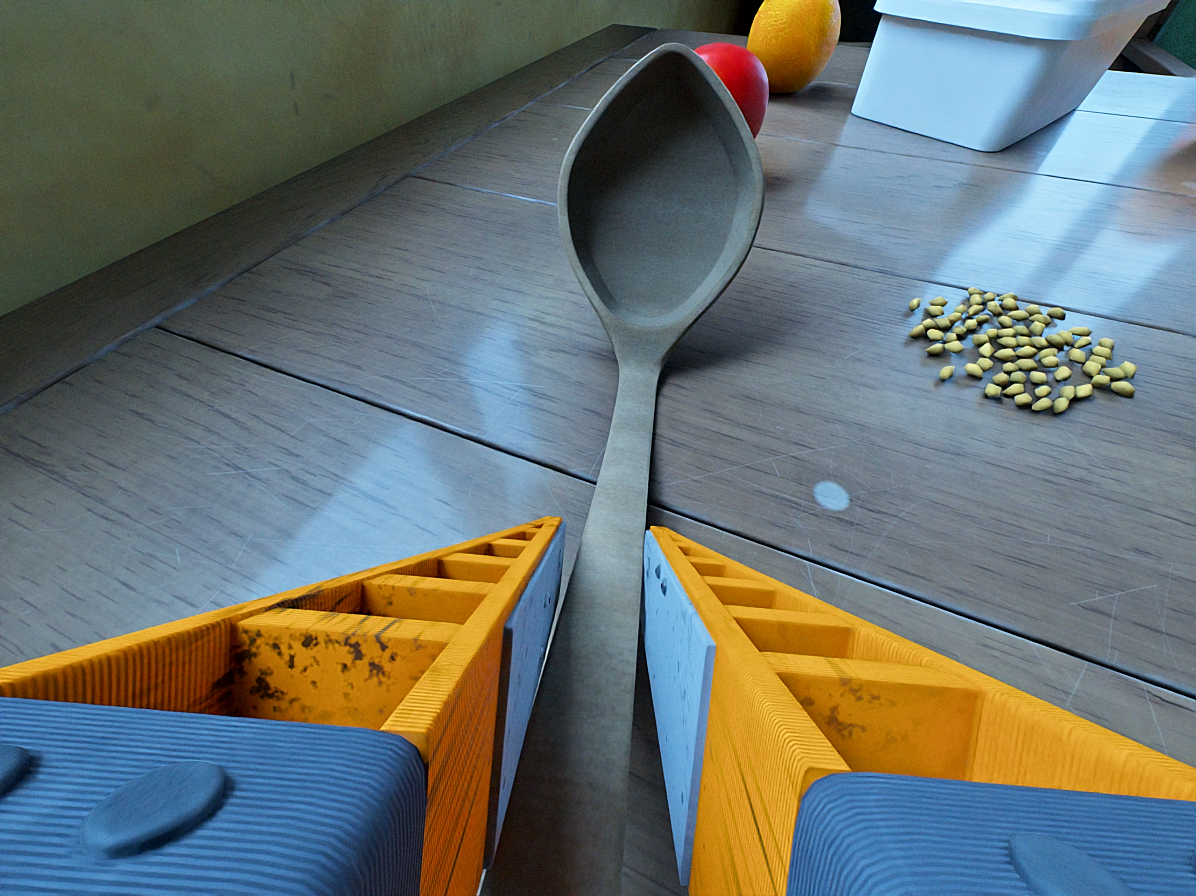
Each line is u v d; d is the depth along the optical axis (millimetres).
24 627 116
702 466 150
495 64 499
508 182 288
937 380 177
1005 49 291
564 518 137
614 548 106
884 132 352
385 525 135
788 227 254
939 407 168
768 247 240
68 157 235
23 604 120
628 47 521
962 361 184
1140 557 131
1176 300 212
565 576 126
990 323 200
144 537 132
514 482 145
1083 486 146
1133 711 107
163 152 268
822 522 137
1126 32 337
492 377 176
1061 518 139
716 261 172
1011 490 145
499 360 182
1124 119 376
